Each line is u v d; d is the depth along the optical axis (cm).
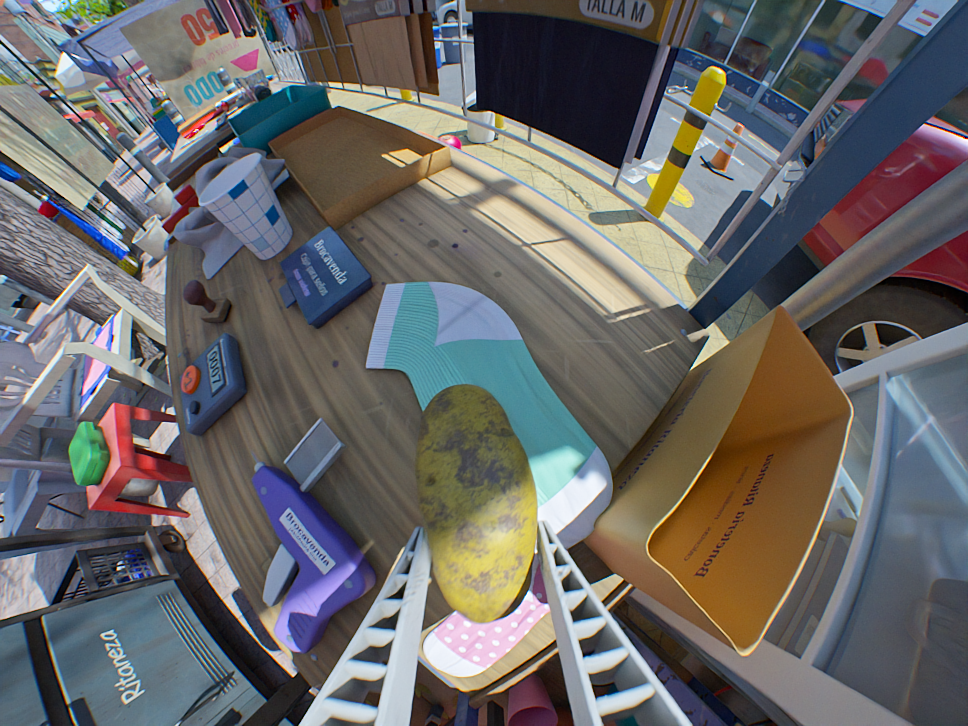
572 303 23.7
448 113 27.2
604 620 5.7
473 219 27.5
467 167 31.3
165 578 47.5
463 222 27.4
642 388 21.0
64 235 45.6
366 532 17.5
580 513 17.2
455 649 22.1
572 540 16.5
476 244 26.2
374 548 17.1
